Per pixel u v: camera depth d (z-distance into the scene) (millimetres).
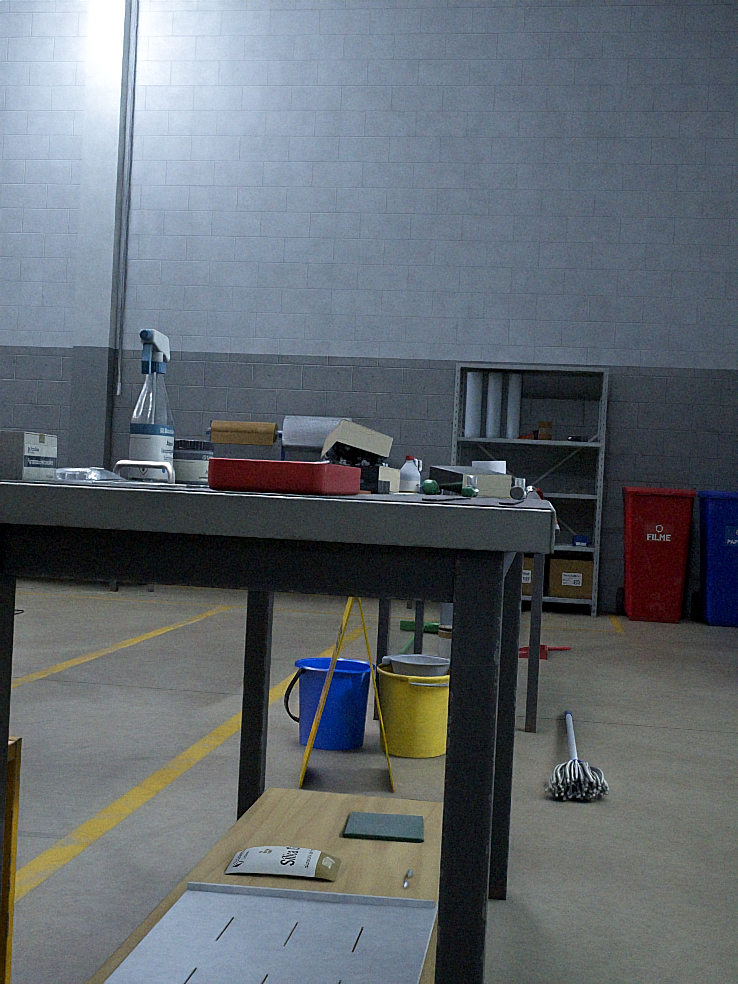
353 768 3710
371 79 9441
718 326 9042
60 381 9831
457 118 9339
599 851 2970
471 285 9323
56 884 2542
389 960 1692
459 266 9337
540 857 2897
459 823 1246
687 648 7127
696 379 9067
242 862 2076
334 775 3609
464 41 9331
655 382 9112
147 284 9719
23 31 9879
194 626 7021
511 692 2578
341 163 9478
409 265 9396
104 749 3800
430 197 9371
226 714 4458
